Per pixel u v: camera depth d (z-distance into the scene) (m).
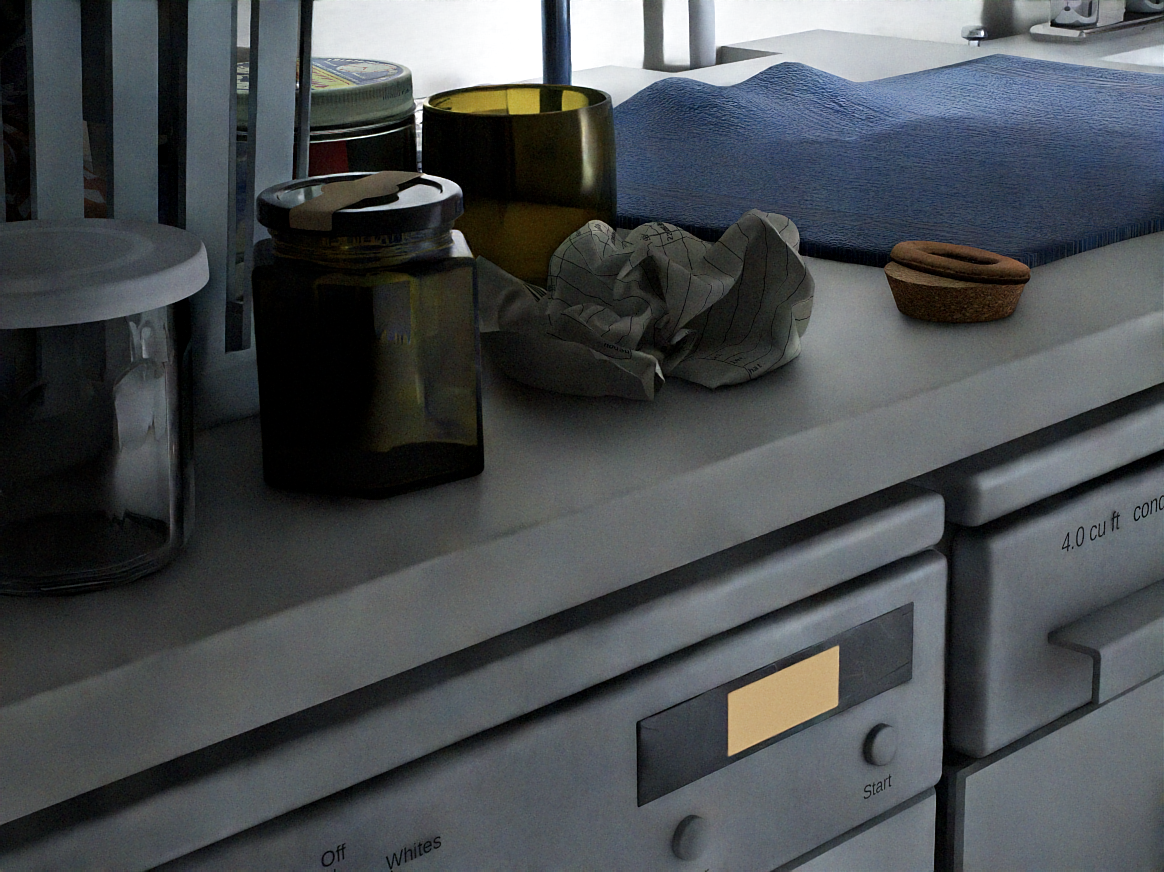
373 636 0.693
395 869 0.736
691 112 1.334
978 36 1.758
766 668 0.846
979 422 0.887
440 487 0.767
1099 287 0.998
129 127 0.770
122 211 0.776
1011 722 0.968
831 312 0.968
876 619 0.887
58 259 0.676
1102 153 1.251
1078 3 1.845
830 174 1.213
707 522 0.789
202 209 0.800
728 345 0.888
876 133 1.317
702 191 1.175
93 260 0.674
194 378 0.816
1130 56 1.815
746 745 0.846
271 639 0.666
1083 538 0.977
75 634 0.654
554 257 0.912
